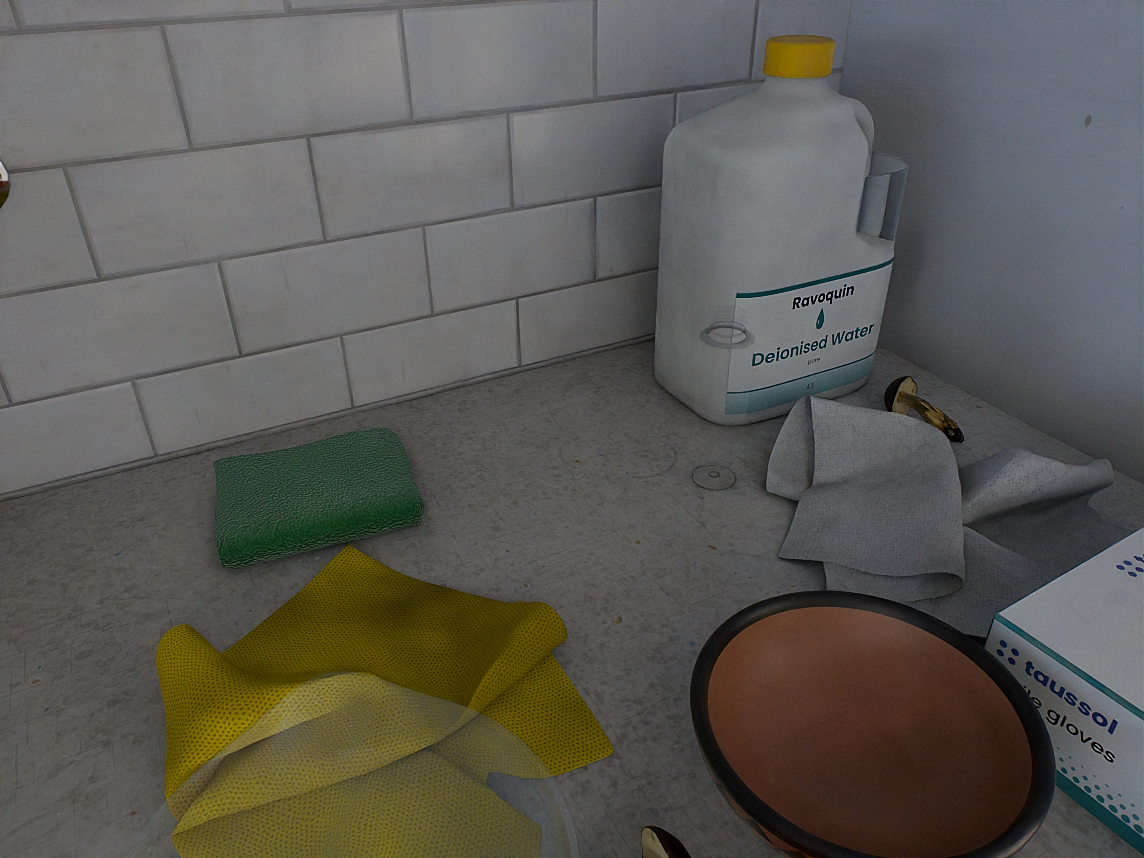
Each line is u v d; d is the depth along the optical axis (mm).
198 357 627
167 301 599
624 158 713
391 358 700
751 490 602
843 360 684
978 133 669
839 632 422
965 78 667
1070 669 374
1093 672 369
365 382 699
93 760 420
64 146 528
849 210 611
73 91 517
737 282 606
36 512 594
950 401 704
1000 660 405
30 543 565
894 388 663
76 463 622
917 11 690
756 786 362
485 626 473
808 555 532
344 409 698
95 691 457
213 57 543
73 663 474
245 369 648
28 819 393
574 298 755
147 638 490
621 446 654
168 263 588
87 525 580
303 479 575
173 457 646
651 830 350
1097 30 571
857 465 588
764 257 598
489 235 689
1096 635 388
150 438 640
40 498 608
